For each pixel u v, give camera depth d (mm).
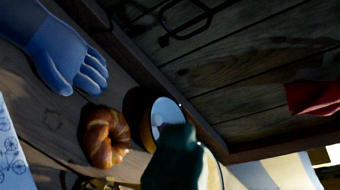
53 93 409
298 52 491
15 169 307
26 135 350
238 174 1235
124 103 541
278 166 1105
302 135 661
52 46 391
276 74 544
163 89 602
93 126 428
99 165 416
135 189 424
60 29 412
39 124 372
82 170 409
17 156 313
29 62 388
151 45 550
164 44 427
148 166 97
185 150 107
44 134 374
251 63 536
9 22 343
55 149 382
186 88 632
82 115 444
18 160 313
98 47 527
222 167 823
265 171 1159
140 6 481
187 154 105
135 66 561
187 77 603
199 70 580
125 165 490
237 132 734
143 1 471
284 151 713
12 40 355
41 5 401
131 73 580
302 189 1250
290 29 457
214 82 599
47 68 376
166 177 90
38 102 382
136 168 512
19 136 343
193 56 552
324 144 654
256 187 1315
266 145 715
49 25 396
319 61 495
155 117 564
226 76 578
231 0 376
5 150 305
